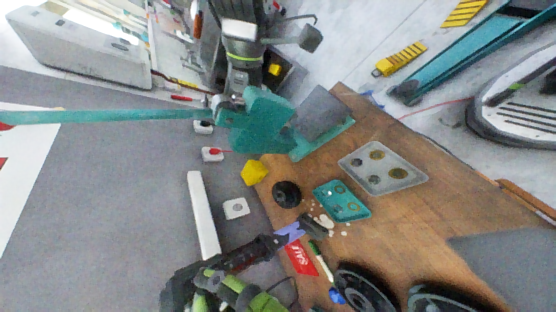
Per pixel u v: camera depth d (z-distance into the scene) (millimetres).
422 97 820
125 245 328
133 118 166
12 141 351
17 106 405
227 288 106
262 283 455
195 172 492
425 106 814
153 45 1192
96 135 459
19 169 326
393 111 927
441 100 766
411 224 232
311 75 1391
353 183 299
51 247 278
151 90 827
